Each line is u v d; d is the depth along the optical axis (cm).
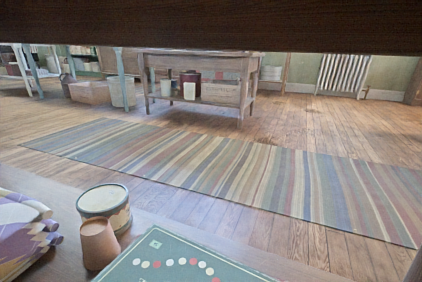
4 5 42.8
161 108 249.5
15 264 42.3
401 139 180.2
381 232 83.9
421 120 236.4
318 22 25.3
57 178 111.9
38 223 45.1
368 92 343.1
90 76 494.5
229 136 174.4
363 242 79.8
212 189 106.4
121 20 34.7
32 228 43.8
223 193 103.7
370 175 123.6
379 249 77.1
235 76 369.8
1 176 76.4
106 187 57.8
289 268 47.2
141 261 37.5
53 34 41.1
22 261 43.1
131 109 241.4
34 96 286.7
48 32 41.3
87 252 44.1
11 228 40.8
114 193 55.4
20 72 280.5
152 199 98.7
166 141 159.8
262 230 83.6
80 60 505.2
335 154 149.2
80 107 242.6
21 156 132.6
